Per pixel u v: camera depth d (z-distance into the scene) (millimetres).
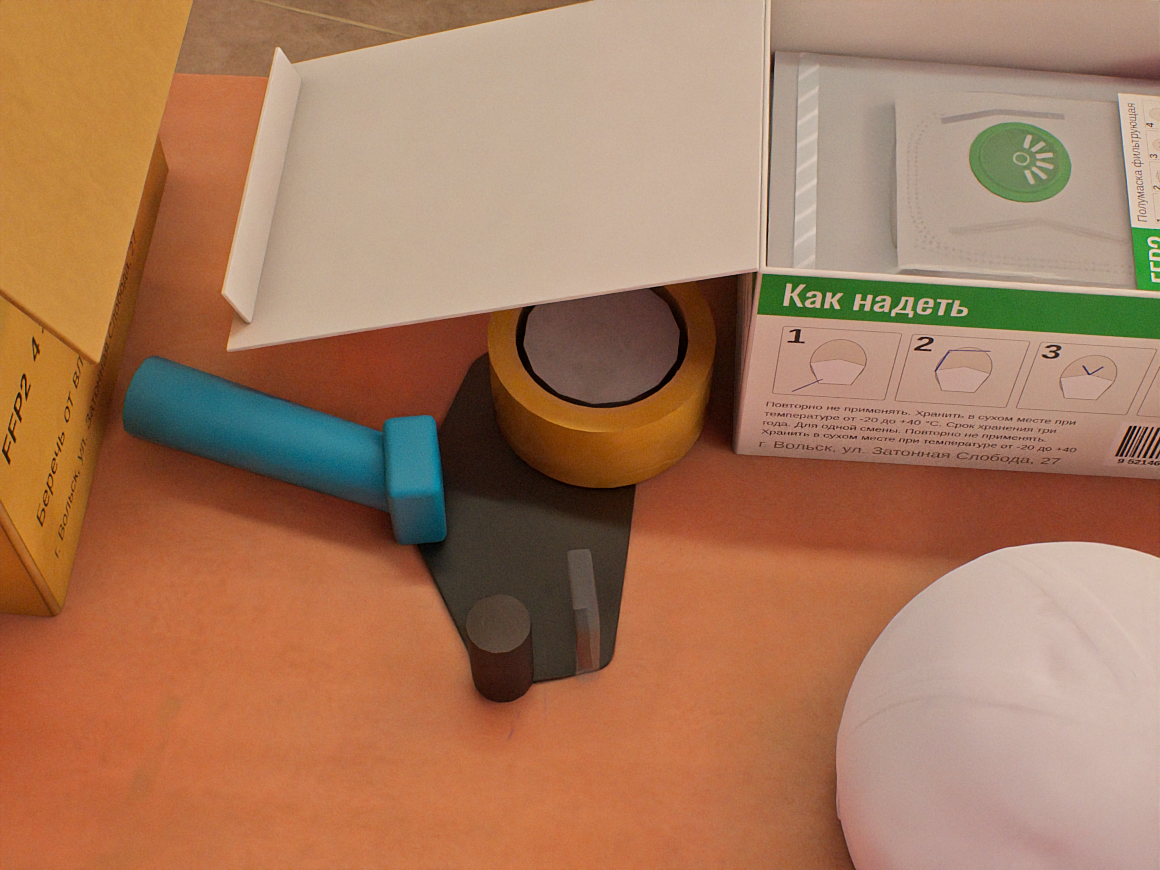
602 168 763
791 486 820
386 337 860
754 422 803
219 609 784
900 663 686
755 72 762
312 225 803
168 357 852
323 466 777
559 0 2071
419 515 774
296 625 781
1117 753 631
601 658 771
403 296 762
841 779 704
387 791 742
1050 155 785
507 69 814
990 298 714
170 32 686
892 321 732
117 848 727
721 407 842
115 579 791
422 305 756
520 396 781
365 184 806
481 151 792
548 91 798
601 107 781
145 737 752
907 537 807
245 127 927
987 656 661
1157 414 777
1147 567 699
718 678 770
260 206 805
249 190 797
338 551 800
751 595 791
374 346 857
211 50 2025
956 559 802
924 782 658
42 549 750
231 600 786
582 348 798
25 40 613
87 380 799
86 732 753
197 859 725
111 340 831
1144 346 735
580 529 804
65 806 736
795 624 784
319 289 781
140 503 811
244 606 785
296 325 774
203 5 2062
